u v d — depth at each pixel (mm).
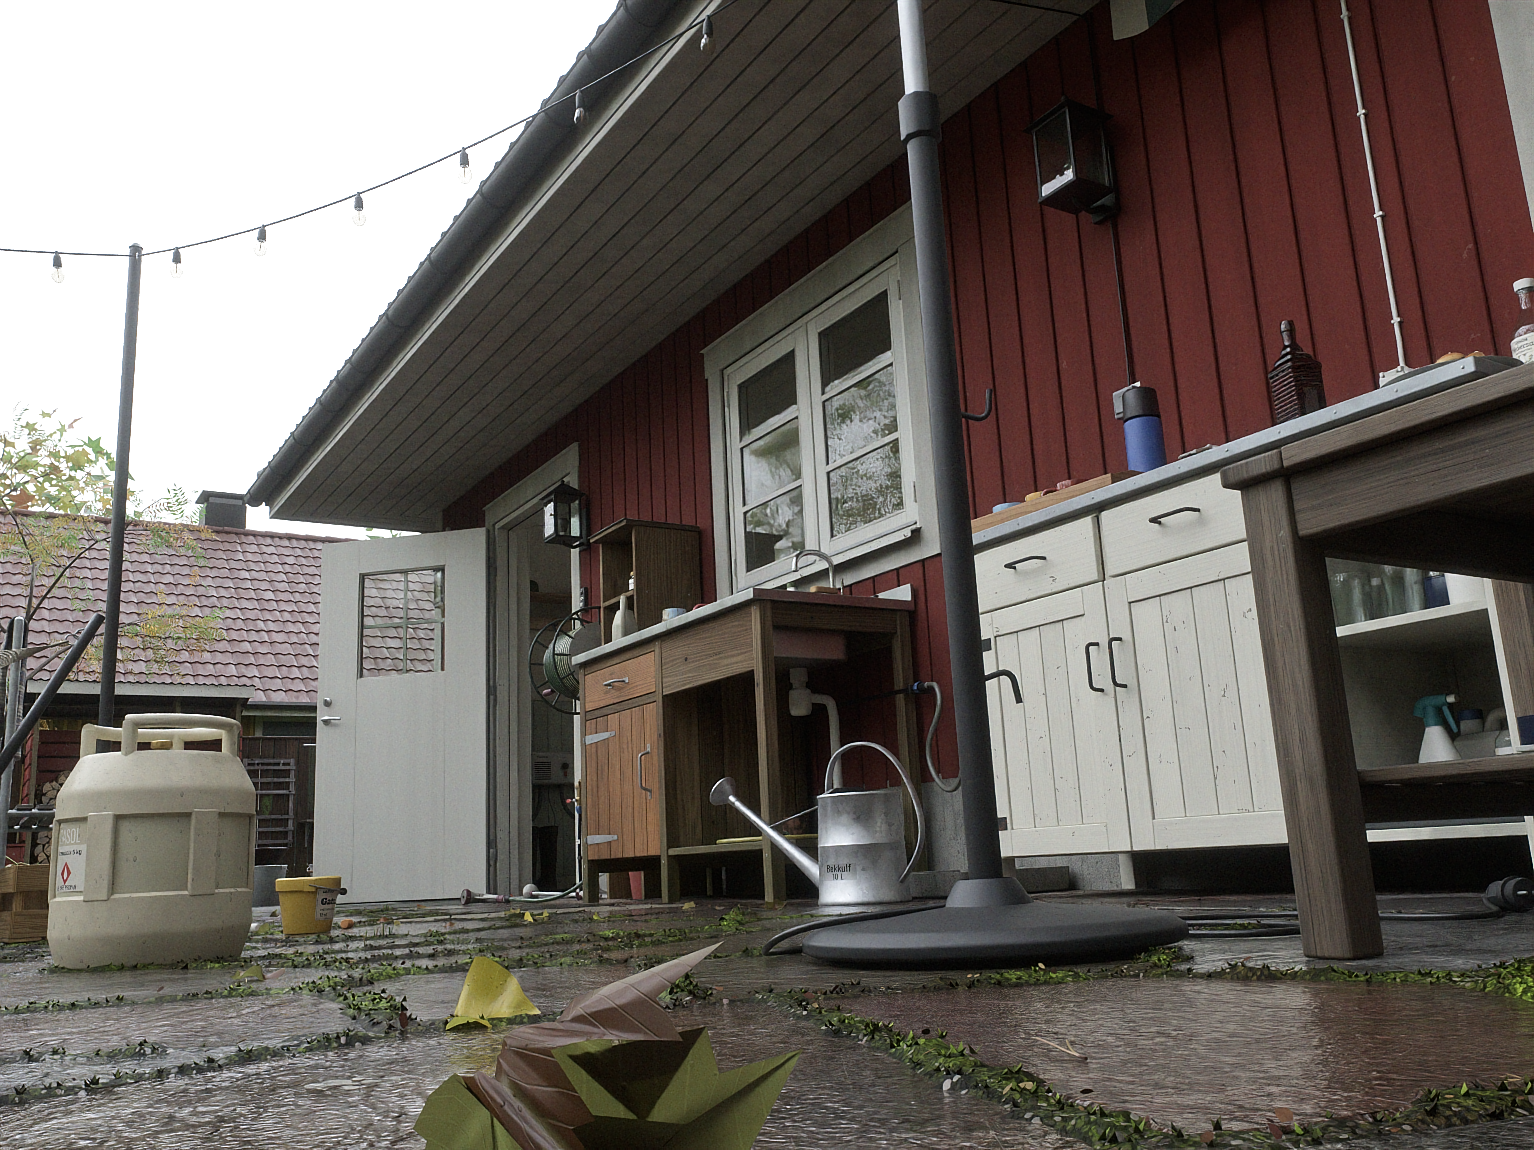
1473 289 2668
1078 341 3617
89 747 2135
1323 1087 562
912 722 4028
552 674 5569
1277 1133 465
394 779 7185
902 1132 509
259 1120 613
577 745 6243
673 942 1927
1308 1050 666
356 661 7382
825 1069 671
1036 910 1344
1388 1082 567
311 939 2664
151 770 2035
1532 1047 640
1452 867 2616
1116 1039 736
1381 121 2876
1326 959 1144
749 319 5147
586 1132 397
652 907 3820
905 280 4303
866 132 4241
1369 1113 506
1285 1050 670
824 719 4520
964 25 3719
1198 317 3266
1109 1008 880
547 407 6584
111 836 1990
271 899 8611
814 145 4302
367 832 7152
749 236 4902
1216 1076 602
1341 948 1127
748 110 4084
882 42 3777
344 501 8018
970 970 1226
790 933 1410
